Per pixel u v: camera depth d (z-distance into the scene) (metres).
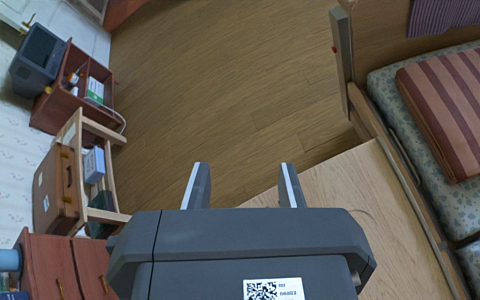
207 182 0.140
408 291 0.458
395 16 0.549
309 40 1.323
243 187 1.310
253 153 1.313
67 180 0.885
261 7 1.385
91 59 1.141
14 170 0.733
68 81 1.030
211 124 1.356
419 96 0.621
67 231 0.926
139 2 1.608
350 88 0.777
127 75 1.498
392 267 0.464
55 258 0.677
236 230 0.095
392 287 0.462
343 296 0.091
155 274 0.078
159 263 0.081
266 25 1.366
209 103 1.369
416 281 0.458
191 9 1.472
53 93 0.818
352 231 0.110
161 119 1.408
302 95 1.303
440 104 0.609
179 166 1.365
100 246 0.944
